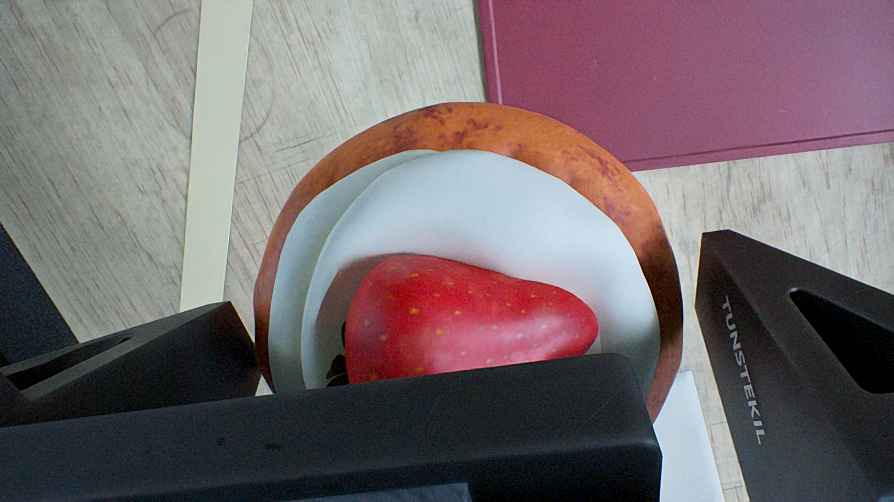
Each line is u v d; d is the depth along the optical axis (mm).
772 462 75
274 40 272
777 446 72
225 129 289
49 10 275
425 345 67
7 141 300
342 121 284
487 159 79
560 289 77
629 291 77
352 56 273
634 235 91
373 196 78
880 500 52
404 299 69
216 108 285
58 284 329
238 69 278
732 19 254
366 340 69
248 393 99
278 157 293
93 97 289
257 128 288
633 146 277
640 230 92
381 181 79
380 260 81
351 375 72
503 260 75
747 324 76
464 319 70
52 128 296
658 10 255
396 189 77
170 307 330
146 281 325
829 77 260
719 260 83
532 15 259
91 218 313
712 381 323
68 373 65
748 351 77
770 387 72
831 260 292
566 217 75
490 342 71
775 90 263
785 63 259
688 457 342
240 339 99
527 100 273
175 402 78
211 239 311
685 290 304
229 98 283
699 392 326
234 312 98
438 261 76
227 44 274
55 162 303
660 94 267
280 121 286
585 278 77
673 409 331
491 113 92
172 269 321
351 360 71
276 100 283
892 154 272
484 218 74
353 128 285
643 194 94
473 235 75
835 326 73
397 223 77
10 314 1389
